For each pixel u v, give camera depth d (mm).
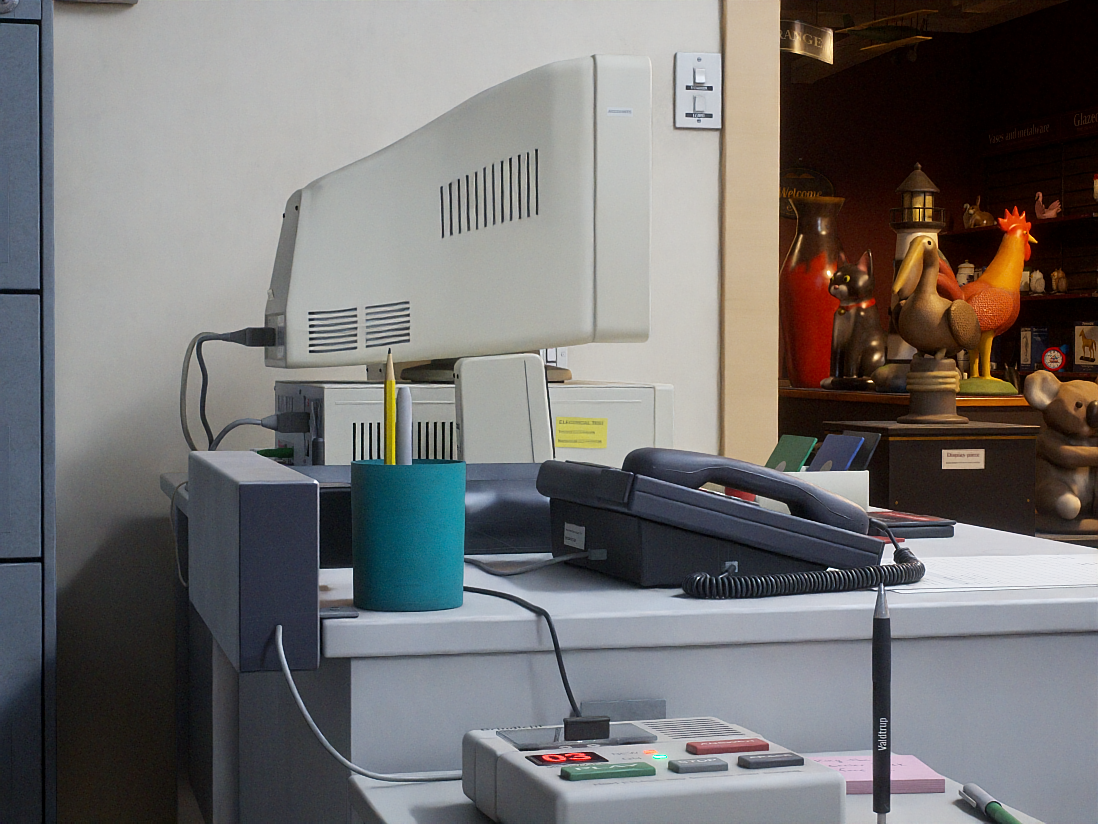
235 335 2465
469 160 2357
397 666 1376
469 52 3095
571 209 2341
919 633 1458
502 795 1179
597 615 1400
